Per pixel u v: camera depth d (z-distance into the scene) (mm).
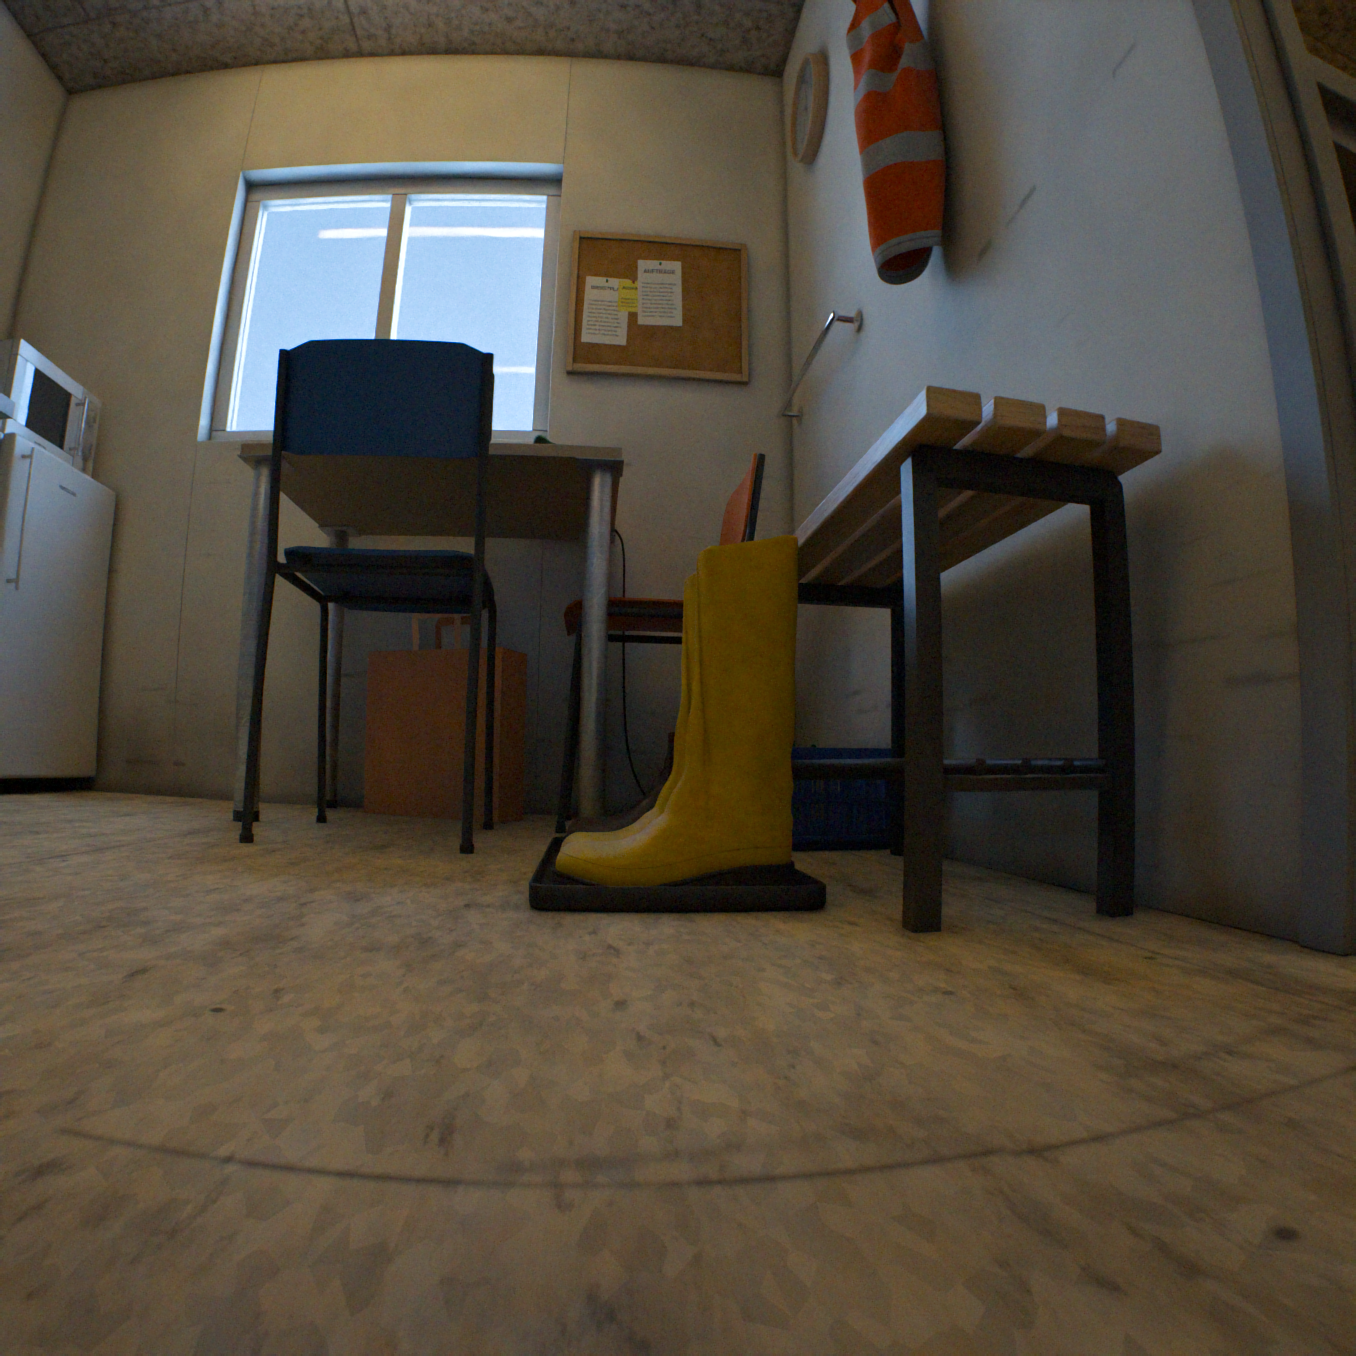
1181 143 709
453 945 659
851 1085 378
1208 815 714
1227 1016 426
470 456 1421
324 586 1662
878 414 1728
